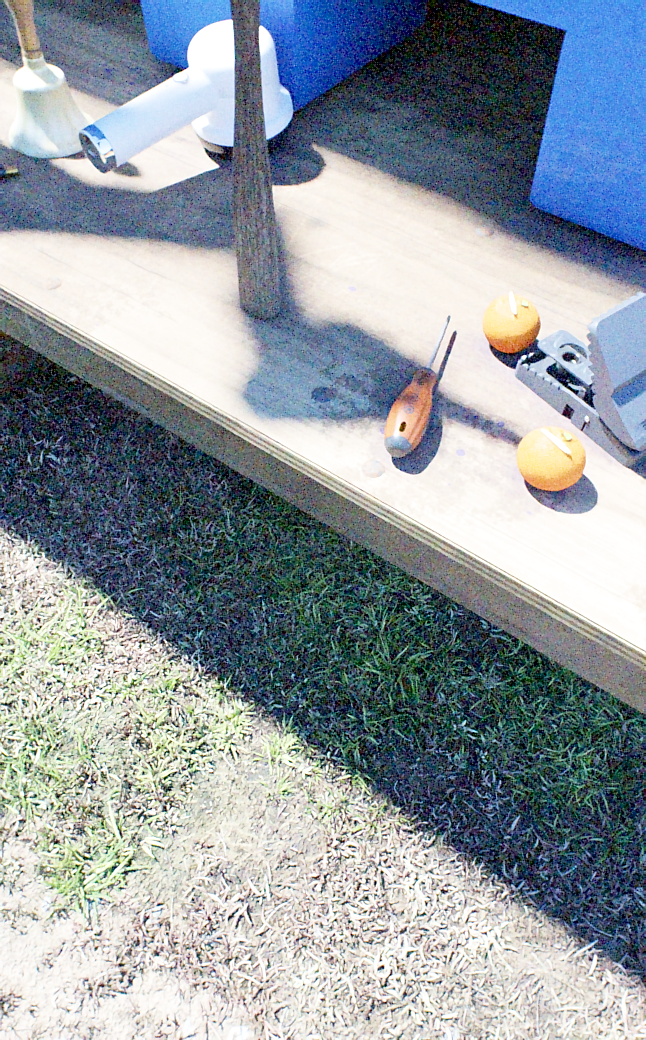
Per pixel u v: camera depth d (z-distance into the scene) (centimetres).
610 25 51.4
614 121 55.5
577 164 59.4
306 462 50.3
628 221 60.2
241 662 104.0
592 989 82.9
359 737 97.7
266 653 104.5
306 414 52.2
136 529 115.1
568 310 59.0
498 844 91.3
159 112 62.3
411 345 56.4
